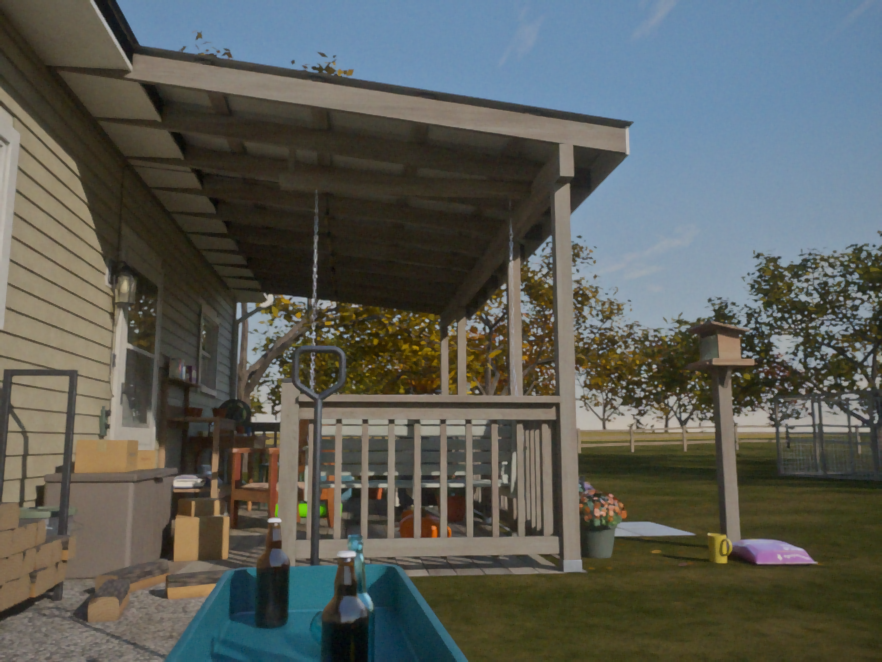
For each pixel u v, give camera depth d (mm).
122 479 3699
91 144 4438
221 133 4466
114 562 3647
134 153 4948
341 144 4541
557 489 4000
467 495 3870
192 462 7419
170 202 5961
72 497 3669
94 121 4413
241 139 4480
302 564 4042
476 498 6466
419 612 1379
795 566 3976
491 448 3925
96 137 4529
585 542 4270
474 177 5143
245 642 1506
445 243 6422
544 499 3912
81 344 4336
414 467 3861
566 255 4059
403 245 7103
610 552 4282
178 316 6724
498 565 4008
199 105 4498
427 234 6416
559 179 4071
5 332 3397
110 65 3792
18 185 3484
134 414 5343
